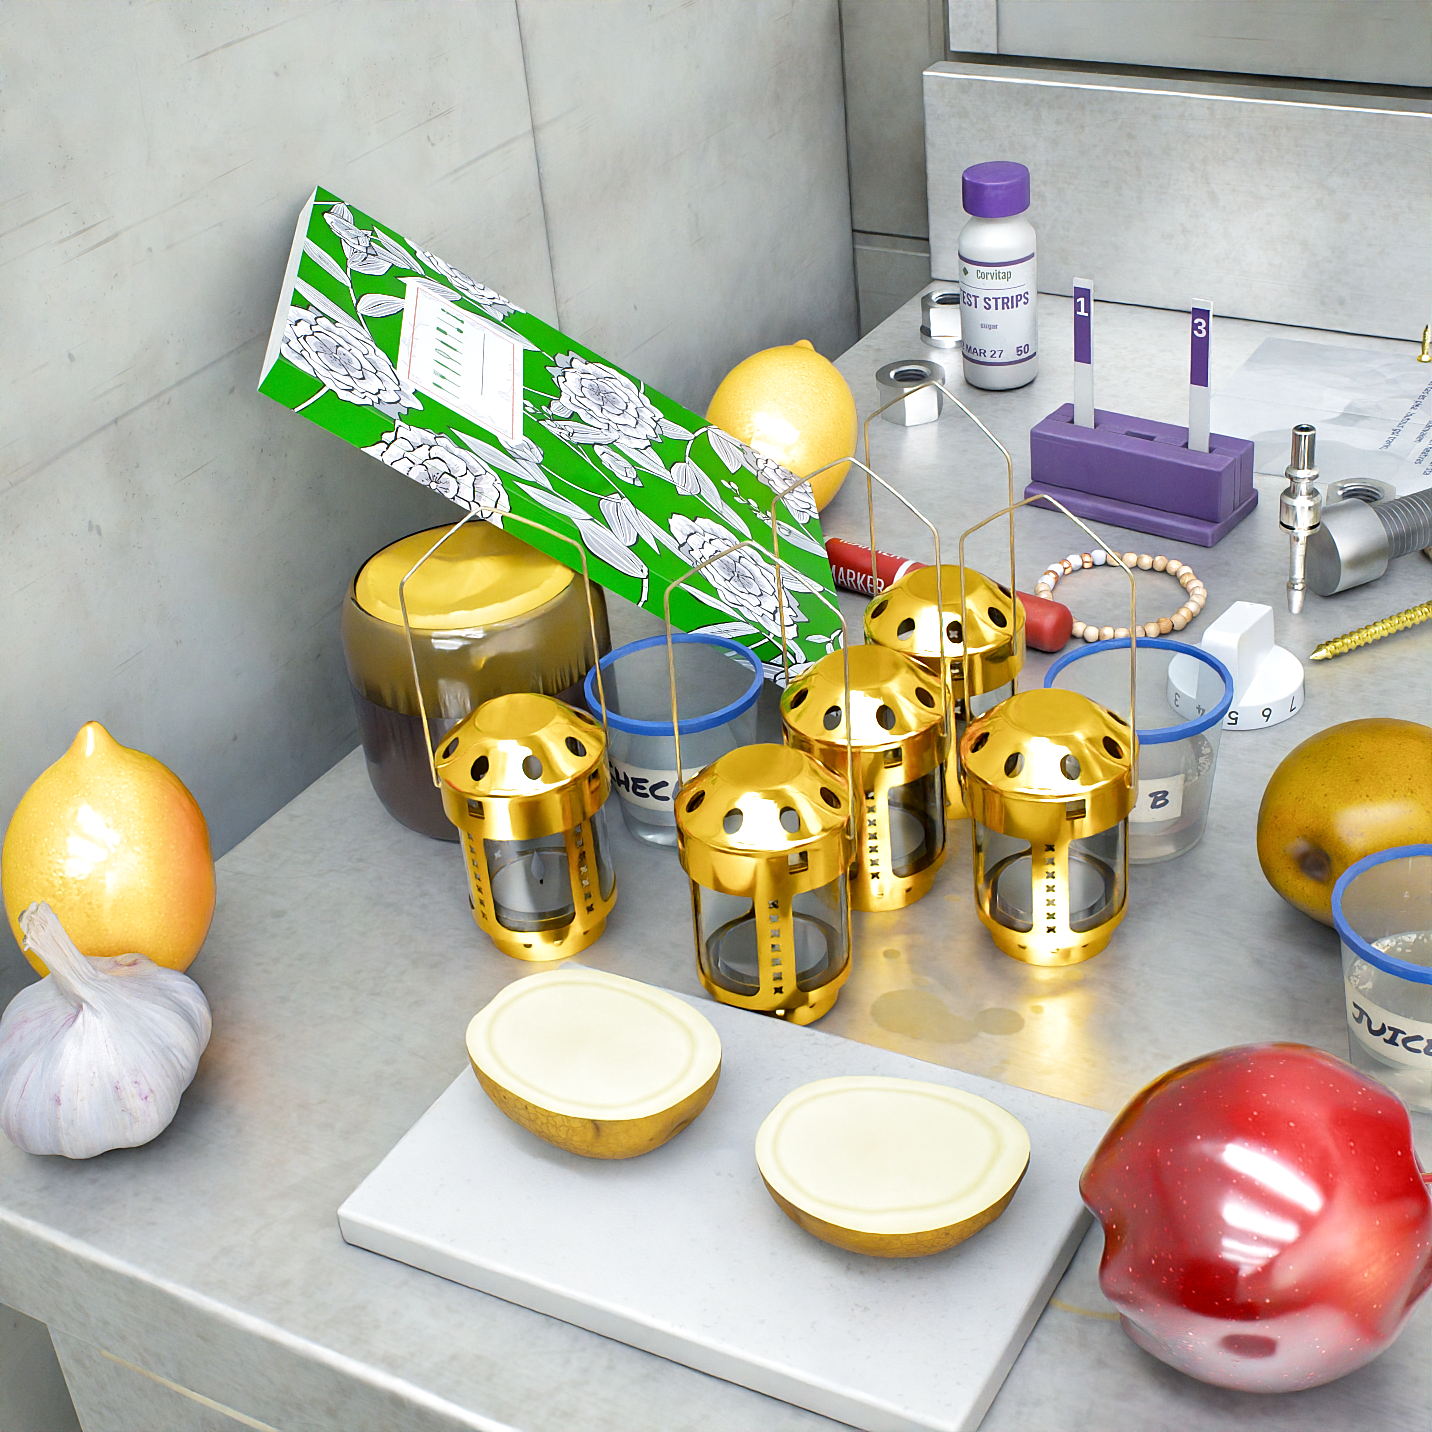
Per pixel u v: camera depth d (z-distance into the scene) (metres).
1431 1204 0.493
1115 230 1.039
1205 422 0.851
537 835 0.647
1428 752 0.624
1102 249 1.047
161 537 0.776
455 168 0.871
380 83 0.824
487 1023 0.599
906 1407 0.511
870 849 0.668
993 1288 0.539
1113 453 0.866
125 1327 0.600
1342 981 0.639
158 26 0.728
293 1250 0.586
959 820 0.721
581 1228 0.567
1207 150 0.997
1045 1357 0.535
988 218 0.952
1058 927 0.643
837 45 1.102
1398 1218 0.488
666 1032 0.589
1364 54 0.975
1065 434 0.878
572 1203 0.575
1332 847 0.617
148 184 0.738
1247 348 1.003
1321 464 0.903
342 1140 0.620
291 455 0.824
